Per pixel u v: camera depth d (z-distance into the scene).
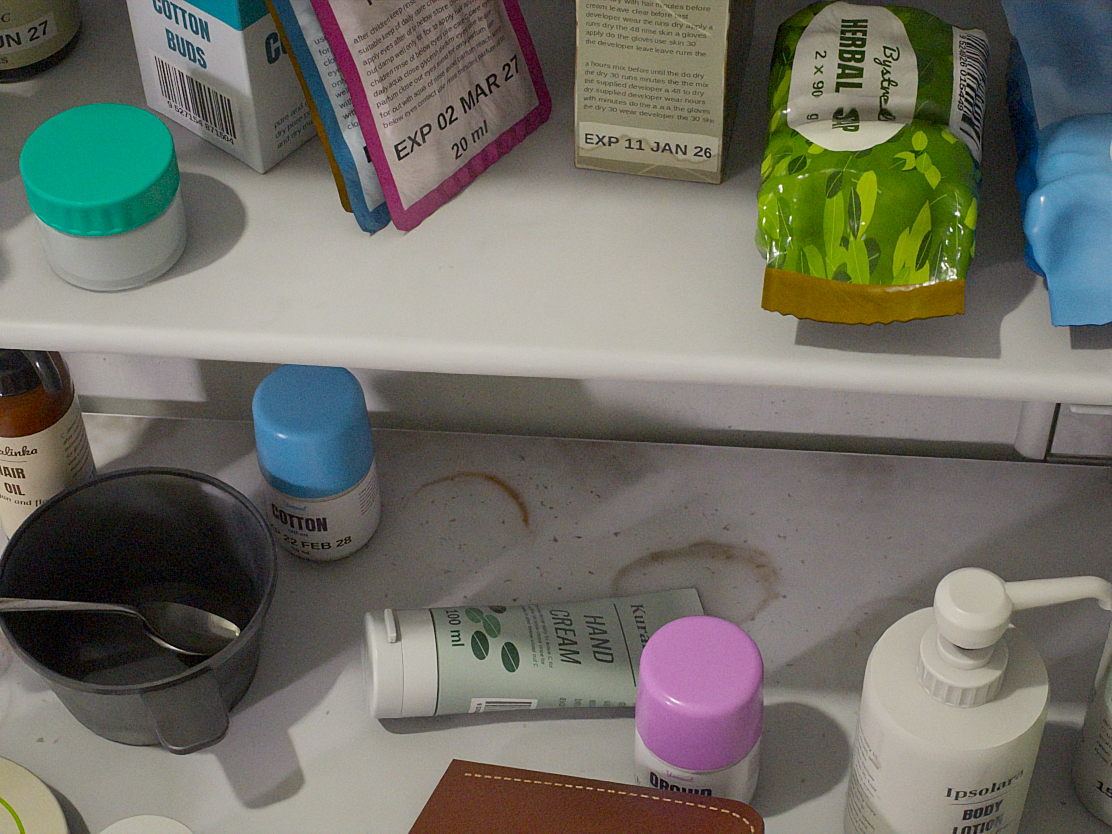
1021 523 0.937
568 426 0.989
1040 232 0.654
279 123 0.707
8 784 0.837
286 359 0.672
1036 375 0.656
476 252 0.691
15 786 0.836
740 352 0.663
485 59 0.700
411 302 0.677
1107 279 0.659
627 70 0.683
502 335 0.668
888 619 0.906
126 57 0.753
